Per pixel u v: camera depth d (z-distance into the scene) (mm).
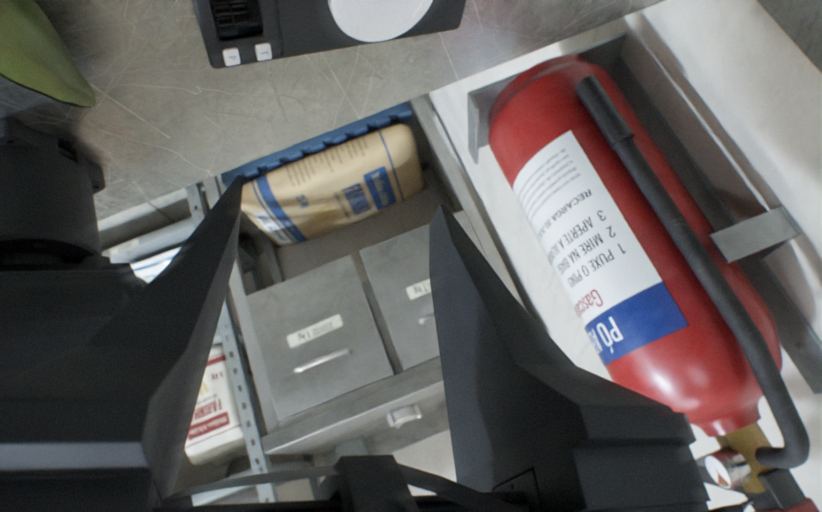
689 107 452
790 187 378
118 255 1592
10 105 220
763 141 386
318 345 1332
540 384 105
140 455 74
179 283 103
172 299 100
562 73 468
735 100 397
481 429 128
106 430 69
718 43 392
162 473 96
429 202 2038
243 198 1596
